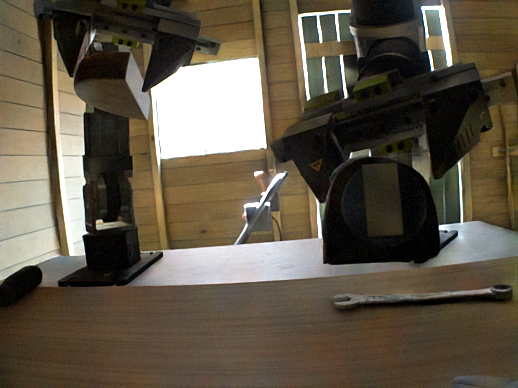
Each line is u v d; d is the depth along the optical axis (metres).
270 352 0.280
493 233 0.689
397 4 0.315
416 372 0.226
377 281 0.420
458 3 2.240
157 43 0.369
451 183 2.333
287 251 0.742
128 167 0.655
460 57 2.268
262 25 2.371
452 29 2.219
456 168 2.323
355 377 0.231
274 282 0.458
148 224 2.536
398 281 0.411
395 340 0.275
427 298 0.337
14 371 0.255
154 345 0.304
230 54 2.403
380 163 0.236
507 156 2.213
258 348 0.288
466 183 2.281
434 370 0.224
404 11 0.321
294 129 0.318
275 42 2.372
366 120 0.297
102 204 0.633
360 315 0.332
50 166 1.815
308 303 0.377
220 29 2.397
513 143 2.272
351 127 0.305
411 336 0.277
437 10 2.260
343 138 0.306
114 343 0.310
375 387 0.216
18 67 1.578
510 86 0.238
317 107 0.333
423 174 0.613
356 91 0.290
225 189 2.466
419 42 0.400
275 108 2.402
